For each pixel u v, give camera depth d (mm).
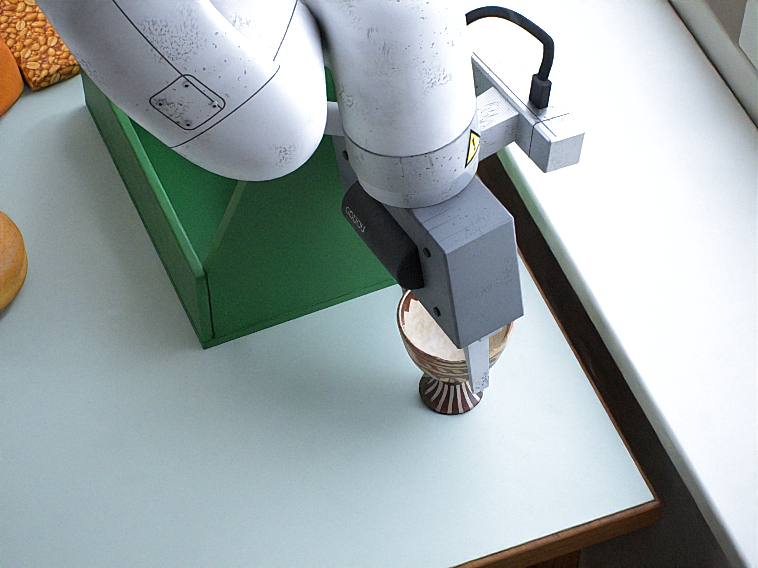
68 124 1385
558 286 1370
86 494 1183
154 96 900
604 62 1389
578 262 1268
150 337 1261
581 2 1430
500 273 1060
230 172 946
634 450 1313
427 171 1022
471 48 1398
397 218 1073
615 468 1197
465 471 1195
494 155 1428
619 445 1208
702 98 1366
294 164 948
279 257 1215
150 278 1293
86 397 1230
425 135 1003
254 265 1211
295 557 1155
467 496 1183
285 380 1239
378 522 1171
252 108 912
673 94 1369
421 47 958
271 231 1193
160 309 1276
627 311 1242
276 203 1175
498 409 1225
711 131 1345
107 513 1174
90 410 1224
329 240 1224
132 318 1271
